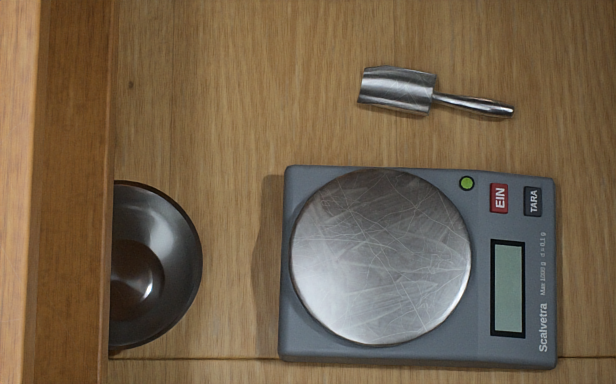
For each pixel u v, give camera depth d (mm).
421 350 1085
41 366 834
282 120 1168
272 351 1119
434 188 1105
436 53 1182
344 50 1184
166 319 1109
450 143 1162
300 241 1094
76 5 892
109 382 1114
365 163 1158
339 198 1103
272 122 1168
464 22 1189
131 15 1193
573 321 1123
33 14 653
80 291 845
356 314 1079
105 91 878
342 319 1078
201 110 1171
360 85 1176
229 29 1189
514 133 1164
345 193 1104
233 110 1171
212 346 1121
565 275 1133
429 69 1179
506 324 1093
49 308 843
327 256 1091
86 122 872
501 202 1115
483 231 1109
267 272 1136
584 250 1138
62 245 853
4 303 618
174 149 1163
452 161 1158
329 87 1175
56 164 866
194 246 1100
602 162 1157
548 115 1167
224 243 1142
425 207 1100
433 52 1182
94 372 833
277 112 1170
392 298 1082
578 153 1159
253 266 1137
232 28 1190
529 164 1157
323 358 1092
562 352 1117
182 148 1163
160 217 1126
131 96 1175
